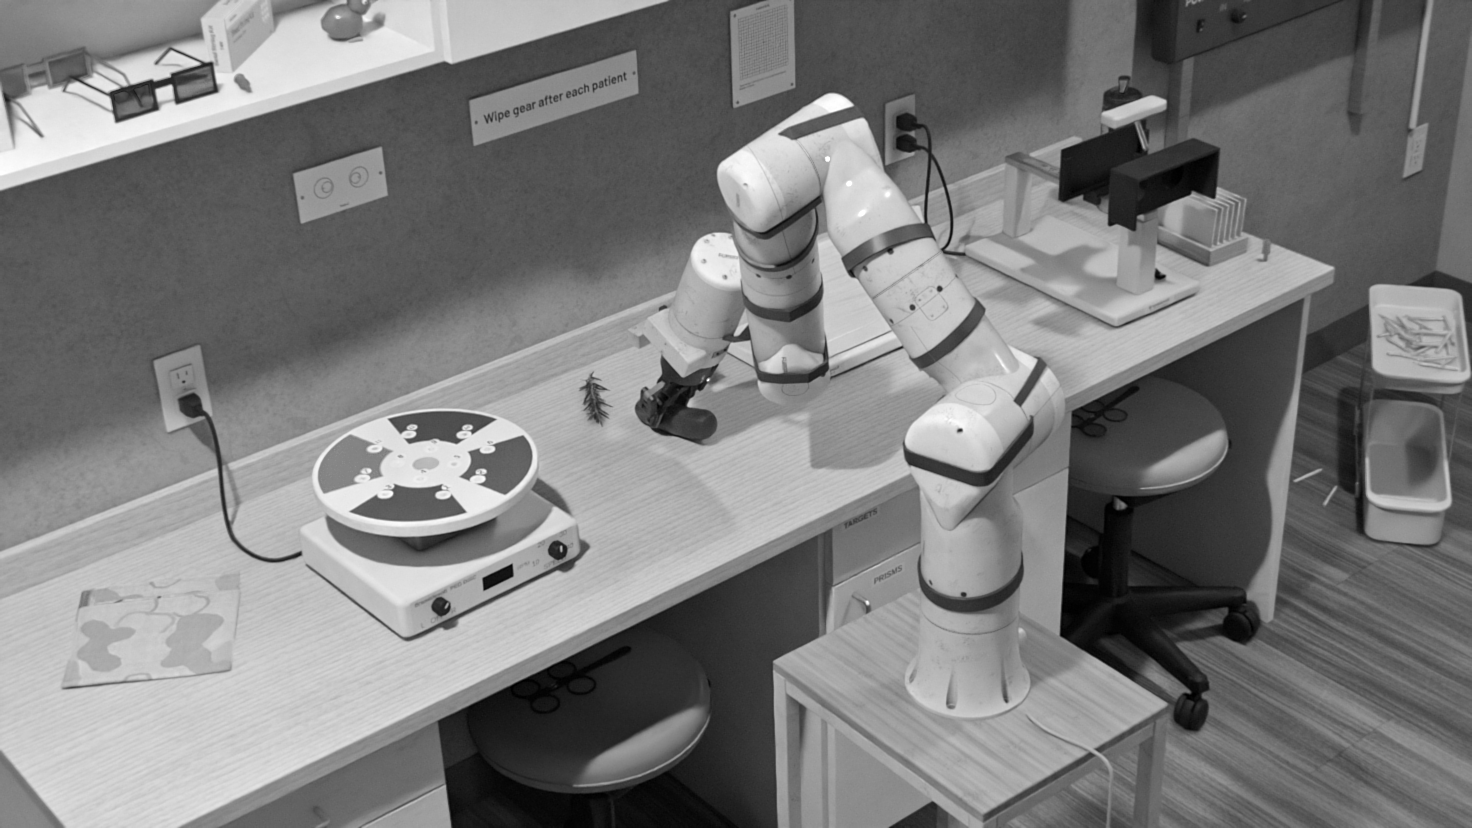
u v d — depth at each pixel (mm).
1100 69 3932
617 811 3560
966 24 3653
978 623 2593
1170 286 3476
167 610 2790
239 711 2604
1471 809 3500
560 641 2712
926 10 3576
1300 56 4329
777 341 2793
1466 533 4212
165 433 2923
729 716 3411
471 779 3558
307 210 2930
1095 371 3287
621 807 3568
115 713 2608
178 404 2910
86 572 2882
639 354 3380
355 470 2799
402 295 3095
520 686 3037
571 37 3117
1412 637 3917
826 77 3484
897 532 3112
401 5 2662
